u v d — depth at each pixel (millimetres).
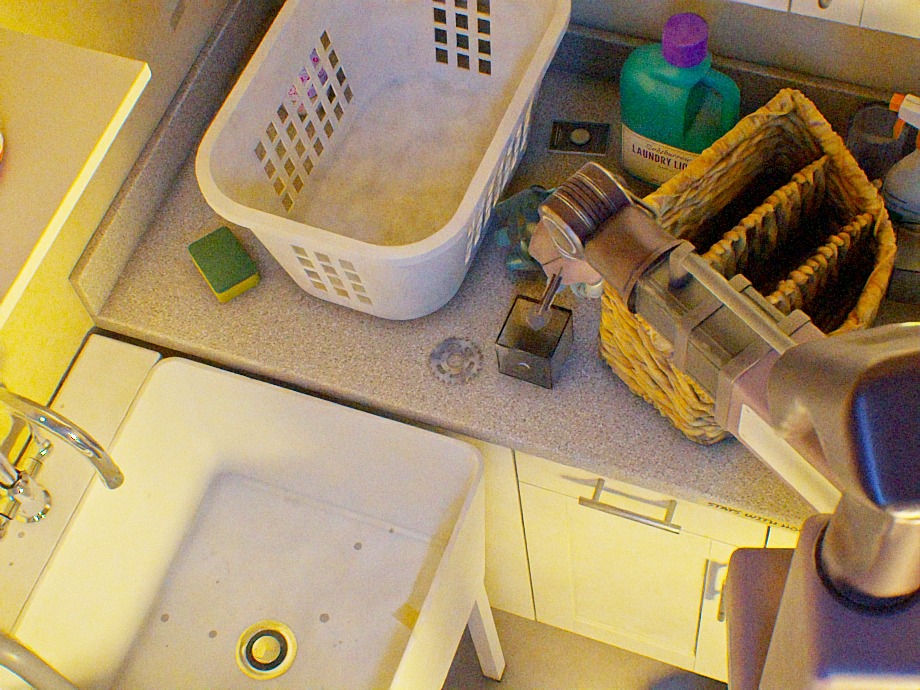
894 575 823
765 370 1264
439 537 2196
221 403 2098
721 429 1829
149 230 2134
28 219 1337
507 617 2712
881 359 676
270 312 2042
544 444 1899
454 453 1956
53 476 1969
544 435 1905
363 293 1953
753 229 1814
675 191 1764
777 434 828
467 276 2040
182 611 2188
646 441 1887
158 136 2103
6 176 1365
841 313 1929
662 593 2292
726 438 1878
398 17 2142
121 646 2132
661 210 1778
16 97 1413
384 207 2108
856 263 1902
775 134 1865
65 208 1350
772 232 1856
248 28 2270
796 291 1810
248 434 2150
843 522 847
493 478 2133
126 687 2138
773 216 1830
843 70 2018
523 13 2045
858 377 675
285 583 2194
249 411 2085
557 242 1474
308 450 2118
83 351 2065
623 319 1781
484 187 1804
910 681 849
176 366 2051
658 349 1753
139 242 2124
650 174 2055
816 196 1886
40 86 1417
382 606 2161
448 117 2179
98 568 2018
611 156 2118
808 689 882
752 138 1834
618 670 2642
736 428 1318
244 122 1930
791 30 1990
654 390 1856
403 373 1972
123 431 1995
